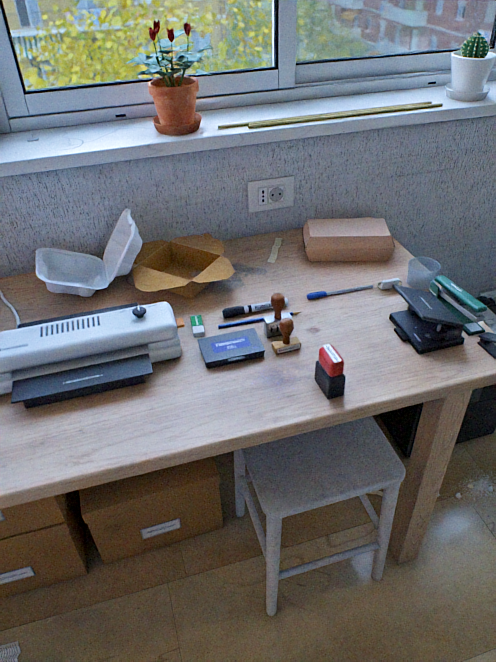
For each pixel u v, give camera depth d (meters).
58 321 0.955
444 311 0.978
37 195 1.139
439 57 1.435
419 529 1.328
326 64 1.359
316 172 1.302
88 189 1.164
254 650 1.259
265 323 0.998
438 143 1.354
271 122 1.201
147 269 1.123
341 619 1.311
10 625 1.313
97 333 0.922
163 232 1.278
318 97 1.375
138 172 1.174
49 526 1.250
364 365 0.949
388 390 0.898
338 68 1.374
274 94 1.337
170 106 1.134
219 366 0.955
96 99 1.227
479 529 1.493
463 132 1.356
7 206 1.134
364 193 1.379
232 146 1.186
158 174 1.190
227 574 1.408
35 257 1.221
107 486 1.336
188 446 0.813
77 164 1.111
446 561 1.421
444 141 1.356
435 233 1.530
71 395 0.887
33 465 0.790
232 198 1.278
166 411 0.872
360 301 1.104
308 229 1.230
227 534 1.500
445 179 1.427
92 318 0.956
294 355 0.975
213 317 1.072
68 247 1.230
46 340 0.910
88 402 0.891
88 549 1.472
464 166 1.420
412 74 1.425
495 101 1.330
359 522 1.520
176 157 1.179
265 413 0.863
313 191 1.331
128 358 0.932
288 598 1.355
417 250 1.549
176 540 1.476
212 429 0.839
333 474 1.114
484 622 1.295
